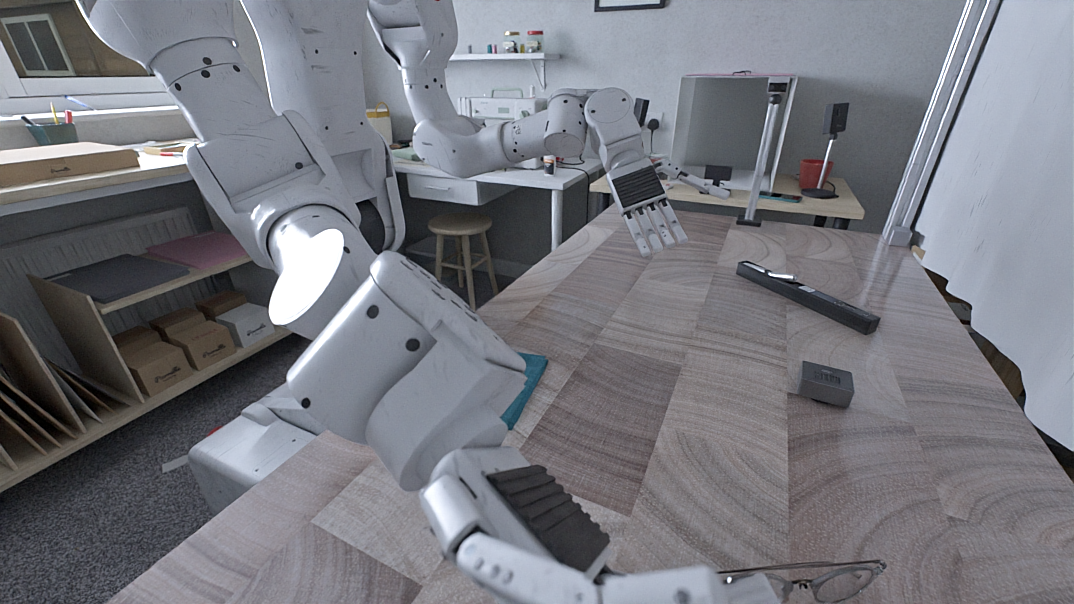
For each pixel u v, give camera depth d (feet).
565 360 2.045
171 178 4.461
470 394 0.739
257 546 1.248
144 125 5.721
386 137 7.998
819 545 1.248
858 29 5.282
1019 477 1.455
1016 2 2.617
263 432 3.400
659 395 1.824
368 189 2.750
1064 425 1.572
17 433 4.043
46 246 4.924
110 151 4.137
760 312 2.446
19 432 3.901
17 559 3.783
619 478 1.454
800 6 5.417
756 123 6.018
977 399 1.799
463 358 0.749
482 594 1.133
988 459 1.522
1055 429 1.600
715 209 6.804
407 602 1.116
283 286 1.050
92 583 3.605
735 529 1.292
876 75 5.384
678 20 6.002
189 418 5.314
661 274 2.903
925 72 5.192
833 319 2.362
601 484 1.433
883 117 5.519
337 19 2.201
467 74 7.597
